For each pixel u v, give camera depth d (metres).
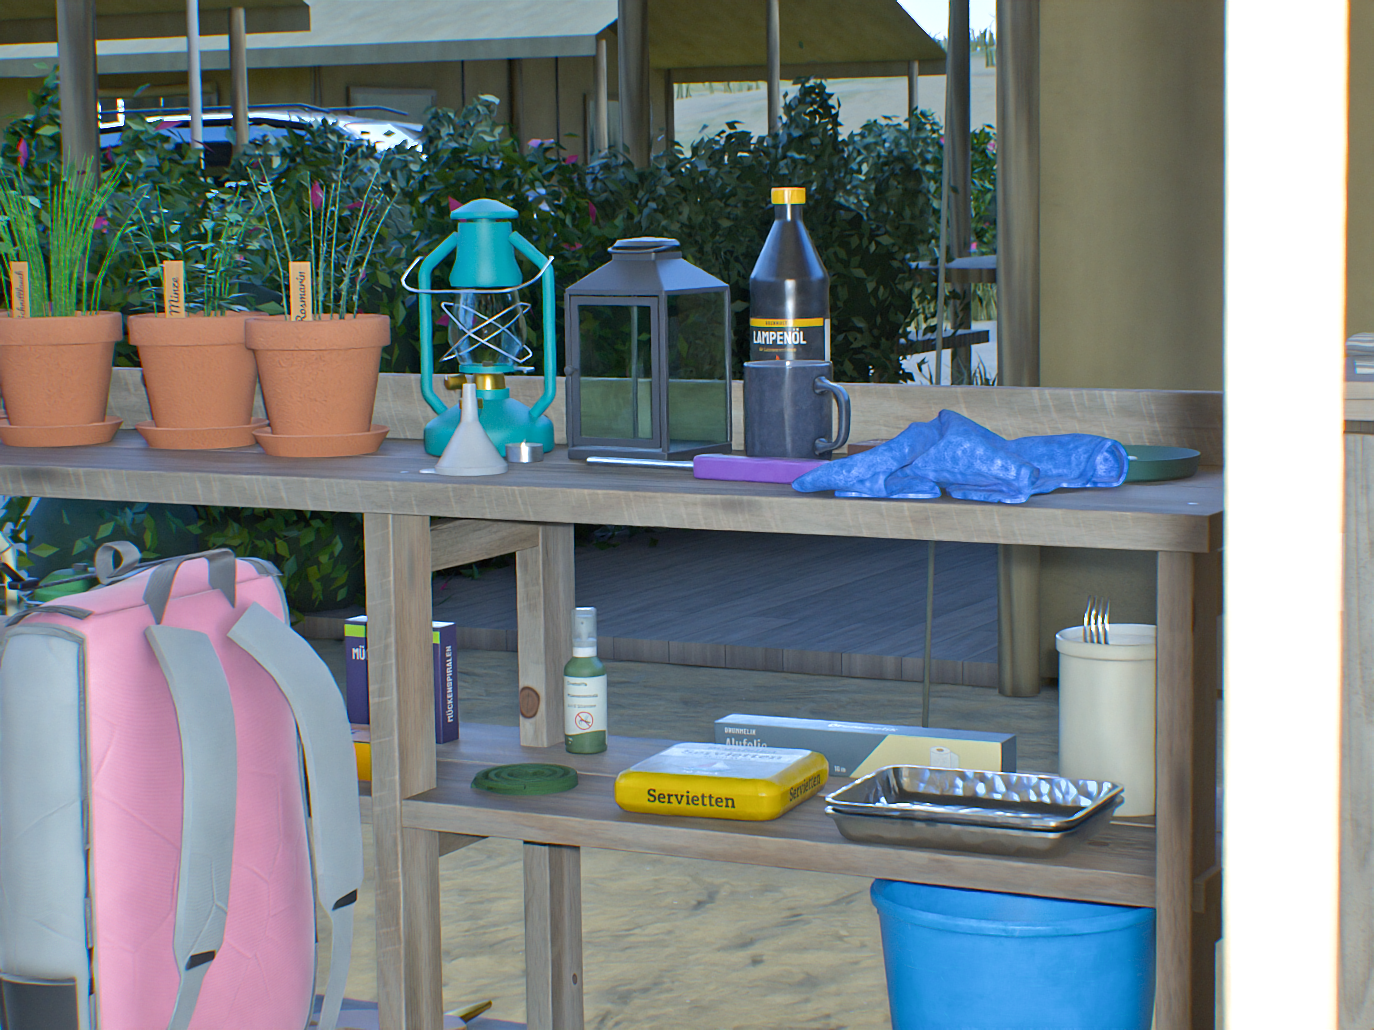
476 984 3.909
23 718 1.827
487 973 3.964
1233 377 0.587
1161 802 2.424
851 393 2.895
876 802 2.667
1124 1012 2.601
